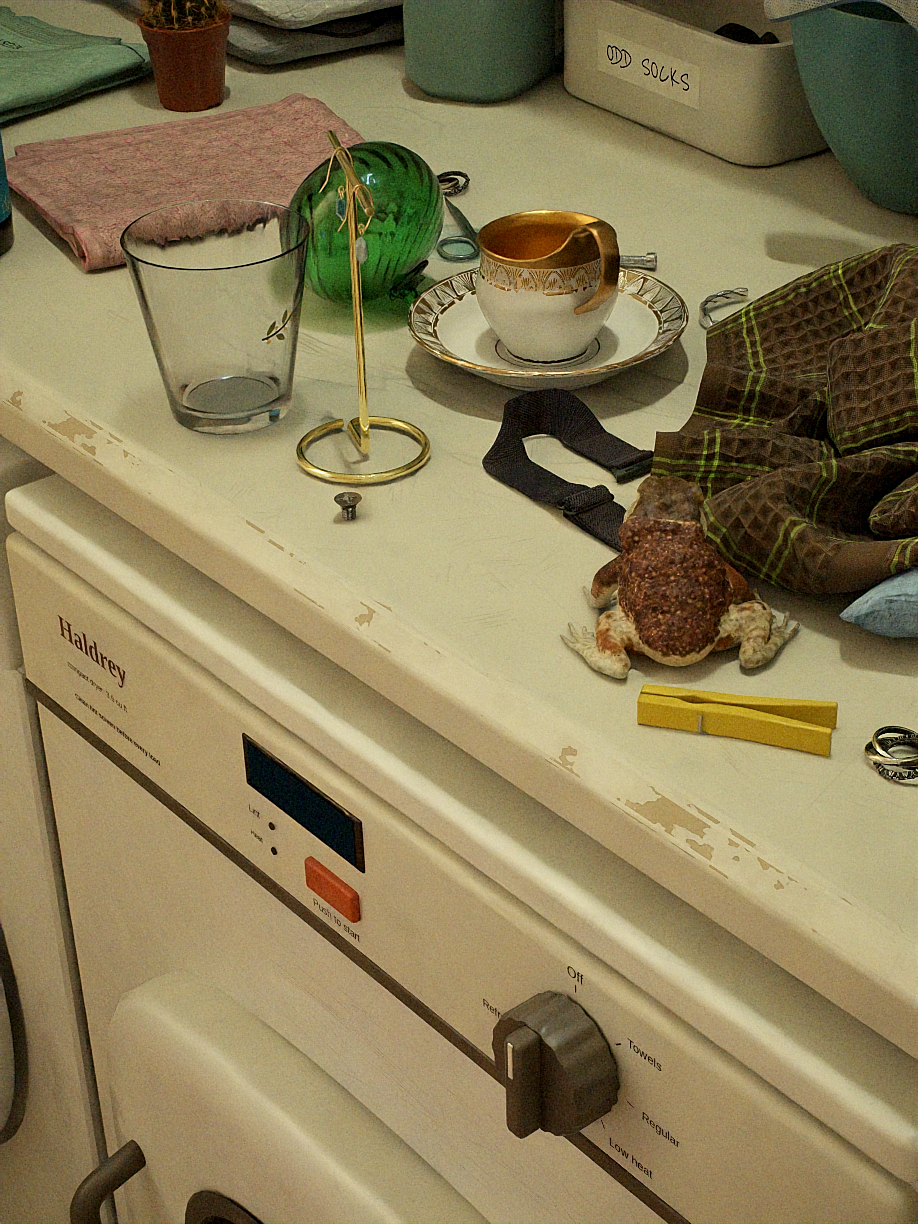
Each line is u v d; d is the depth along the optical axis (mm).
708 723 802
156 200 1243
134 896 1159
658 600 832
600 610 882
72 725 1125
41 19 1608
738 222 1232
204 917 1095
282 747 950
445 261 1195
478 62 1393
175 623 996
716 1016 764
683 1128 802
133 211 1226
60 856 1251
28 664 1146
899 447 903
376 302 1152
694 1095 788
